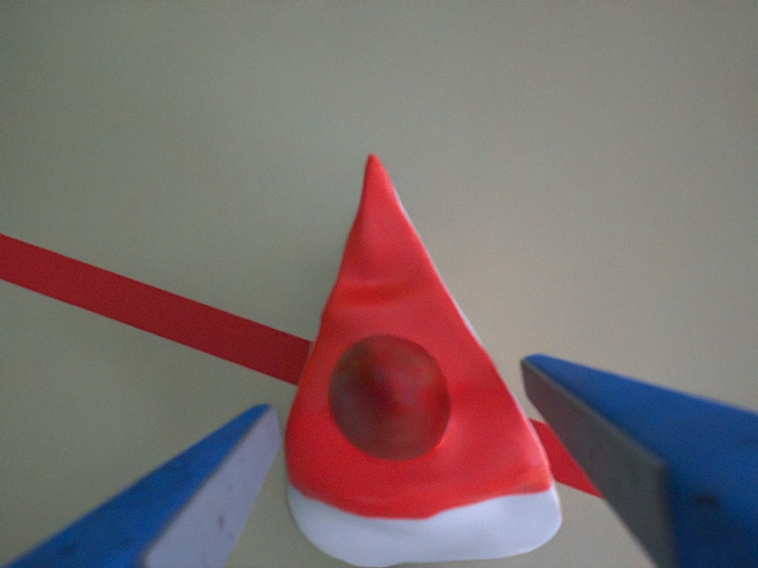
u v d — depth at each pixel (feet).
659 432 0.195
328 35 0.692
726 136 0.617
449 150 0.642
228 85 0.687
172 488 0.232
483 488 0.361
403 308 0.385
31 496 0.589
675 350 0.568
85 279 0.641
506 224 0.615
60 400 0.611
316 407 0.368
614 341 0.575
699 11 0.656
